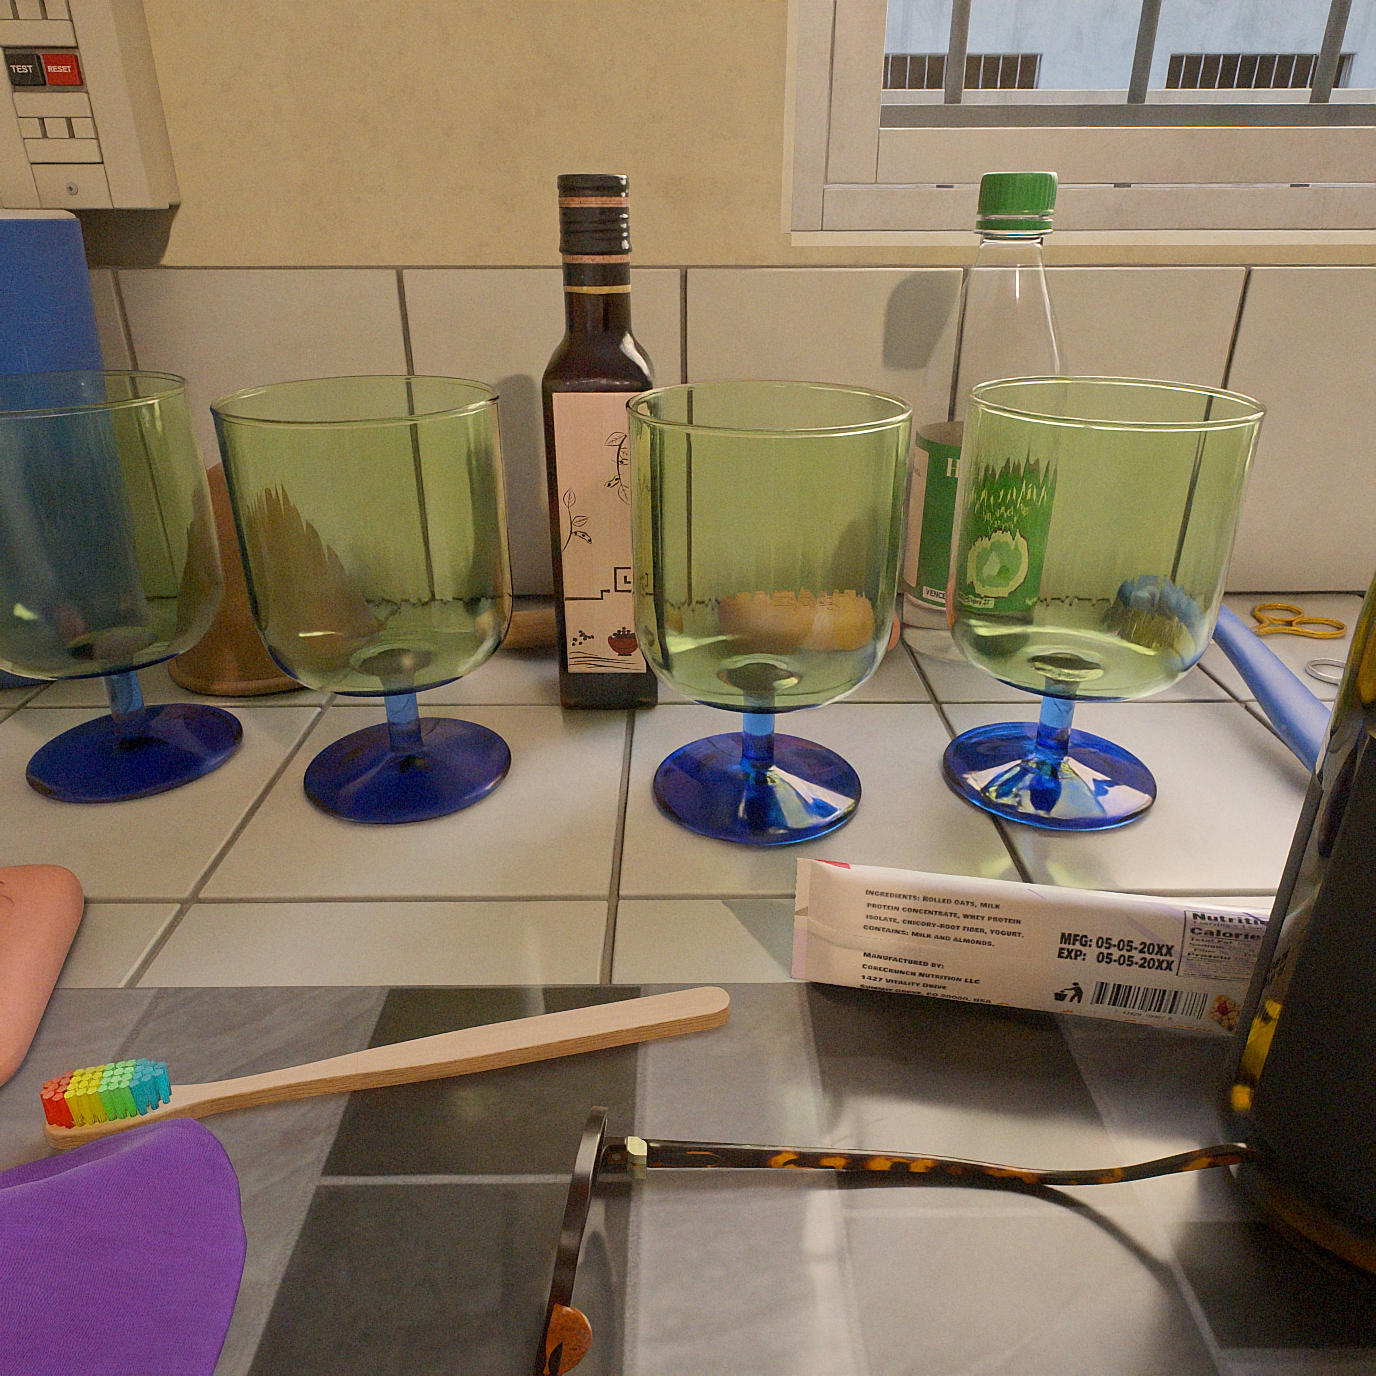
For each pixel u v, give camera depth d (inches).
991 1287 8.78
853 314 21.48
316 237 21.18
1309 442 22.71
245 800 16.05
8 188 19.32
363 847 14.86
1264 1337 8.39
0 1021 10.43
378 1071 10.69
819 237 21.41
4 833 15.22
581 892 13.90
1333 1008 8.12
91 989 12.13
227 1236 9.11
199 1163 9.48
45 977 11.43
